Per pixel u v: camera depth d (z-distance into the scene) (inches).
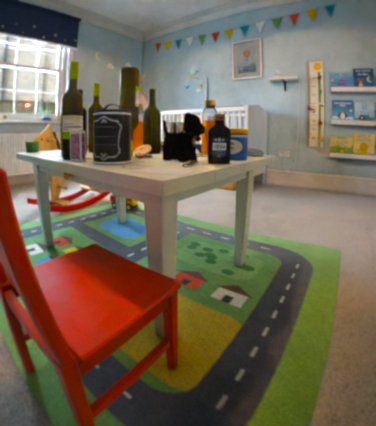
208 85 127.14
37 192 40.72
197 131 26.05
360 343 18.43
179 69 138.13
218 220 62.91
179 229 55.94
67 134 26.65
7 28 80.97
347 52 83.12
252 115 91.39
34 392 13.00
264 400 14.10
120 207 57.55
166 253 21.03
